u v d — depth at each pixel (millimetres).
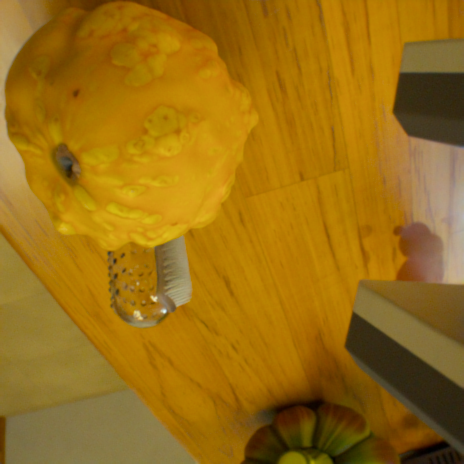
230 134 155
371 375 62
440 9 198
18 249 252
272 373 360
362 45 205
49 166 146
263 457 365
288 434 367
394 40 205
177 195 144
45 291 1770
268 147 233
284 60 205
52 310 1840
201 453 433
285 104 219
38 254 256
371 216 271
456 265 310
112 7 141
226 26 193
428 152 248
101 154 134
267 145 232
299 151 237
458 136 53
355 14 196
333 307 319
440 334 51
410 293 63
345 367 370
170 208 147
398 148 243
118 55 134
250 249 275
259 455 368
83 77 132
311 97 219
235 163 163
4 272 1682
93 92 131
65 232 160
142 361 329
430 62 56
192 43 148
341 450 353
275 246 276
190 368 342
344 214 267
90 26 137
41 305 1815
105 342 310
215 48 153
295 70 209
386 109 228
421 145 244
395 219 275
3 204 232
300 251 281
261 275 290
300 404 398
